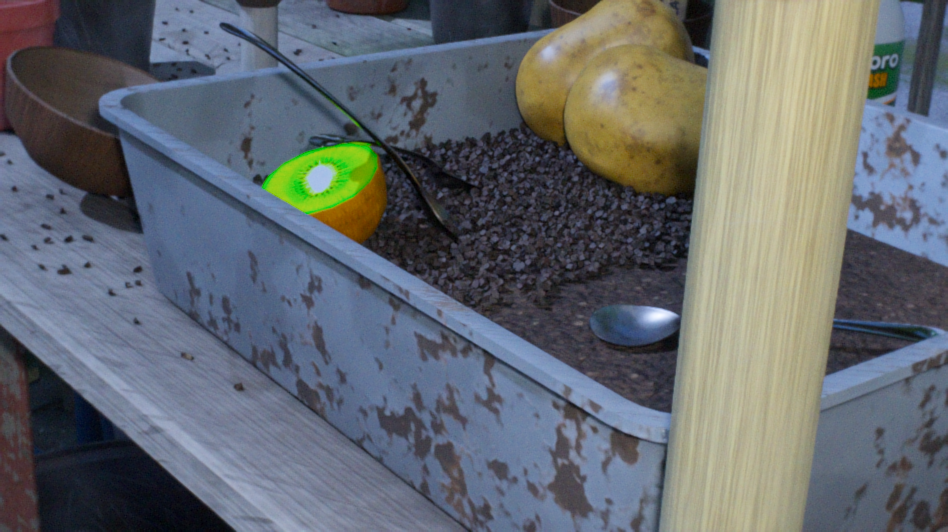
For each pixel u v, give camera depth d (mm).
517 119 815
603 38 754
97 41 1005
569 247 650
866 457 461
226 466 549
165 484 1624
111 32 1005
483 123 801
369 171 621
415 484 530
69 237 752
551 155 761
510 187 719
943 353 447
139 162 650
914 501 497
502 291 610
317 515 521
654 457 407
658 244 646
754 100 315
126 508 1624
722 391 341
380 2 1258
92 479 1603
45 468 1576
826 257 330
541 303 599
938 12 1077
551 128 771
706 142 332
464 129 794
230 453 559
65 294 690
